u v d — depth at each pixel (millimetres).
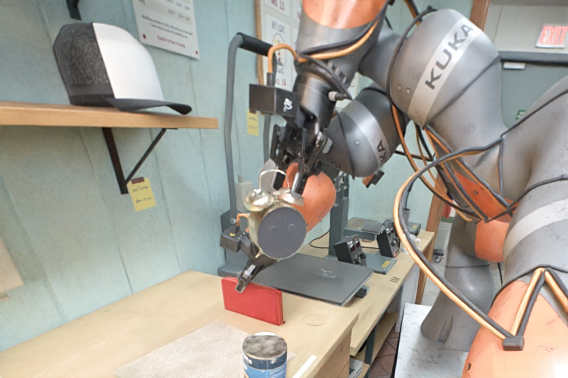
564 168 422
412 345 1113
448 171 569
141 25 846
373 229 1674
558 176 423
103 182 871
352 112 676
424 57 481
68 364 743
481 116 510
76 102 672
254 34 1212
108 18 784
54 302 842
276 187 630
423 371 1001
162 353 795
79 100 666
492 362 331
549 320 325
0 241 683
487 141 530
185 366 763
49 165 755
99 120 600
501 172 510
